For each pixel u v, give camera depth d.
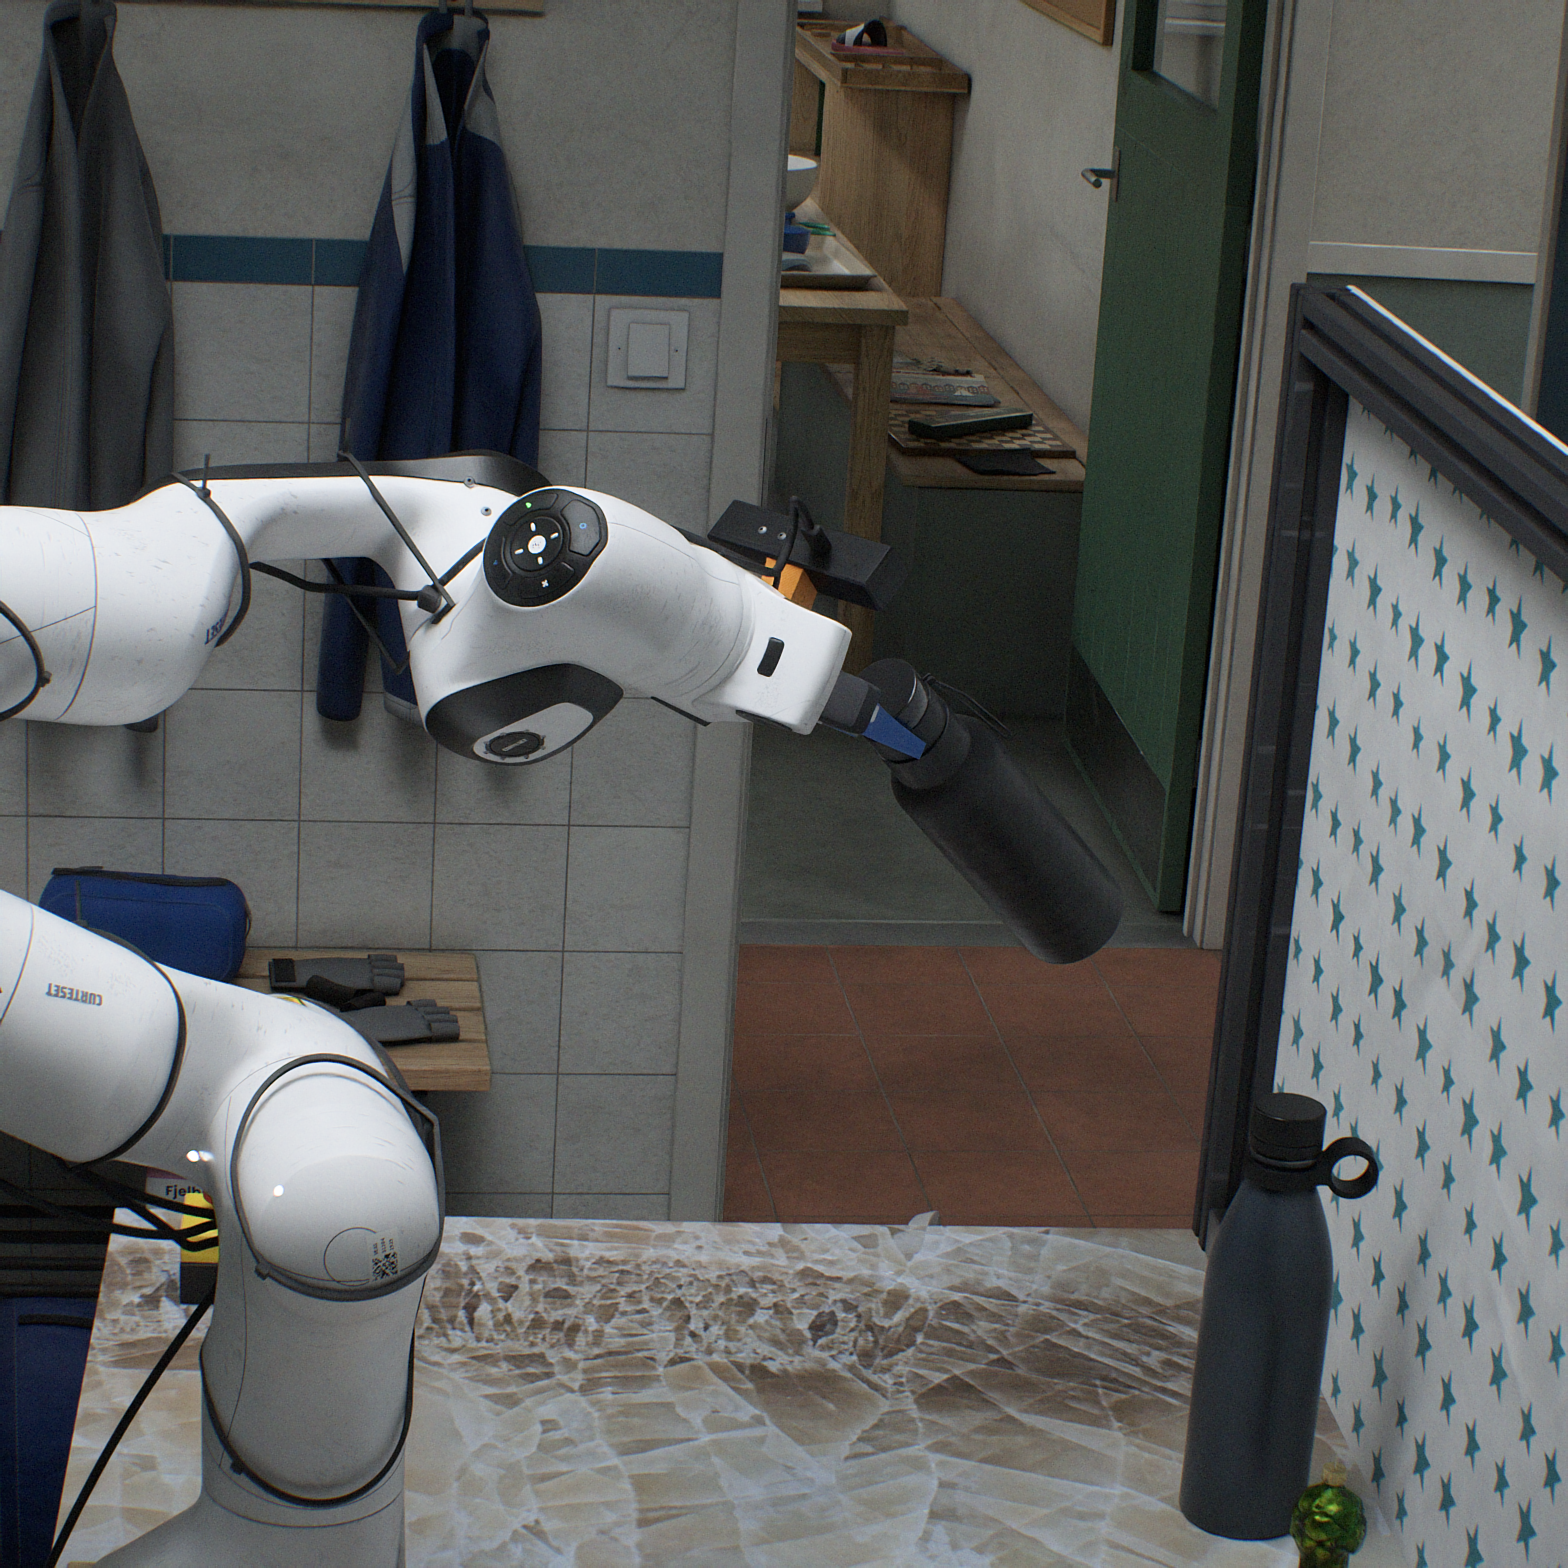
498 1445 2.288
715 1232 2.615
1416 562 2.268
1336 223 5.183
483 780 3.991
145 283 3.626
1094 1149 4.748
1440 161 5.174
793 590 2.046
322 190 3.769
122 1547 1.967
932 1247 2.613
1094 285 6.829
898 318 6.362
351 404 3.756
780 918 5.521
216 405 3.823
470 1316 2.460
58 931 1.780
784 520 2.070
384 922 4.027
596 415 3.880
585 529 1.890
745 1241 2.604
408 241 3.658
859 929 5.485
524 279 3.685
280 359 3.816
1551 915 1.978
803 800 6.080
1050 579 6.548
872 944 5.436
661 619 1.922
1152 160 5.818
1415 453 2.277
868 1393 2.389
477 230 3.675
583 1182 4.156
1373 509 2.374
